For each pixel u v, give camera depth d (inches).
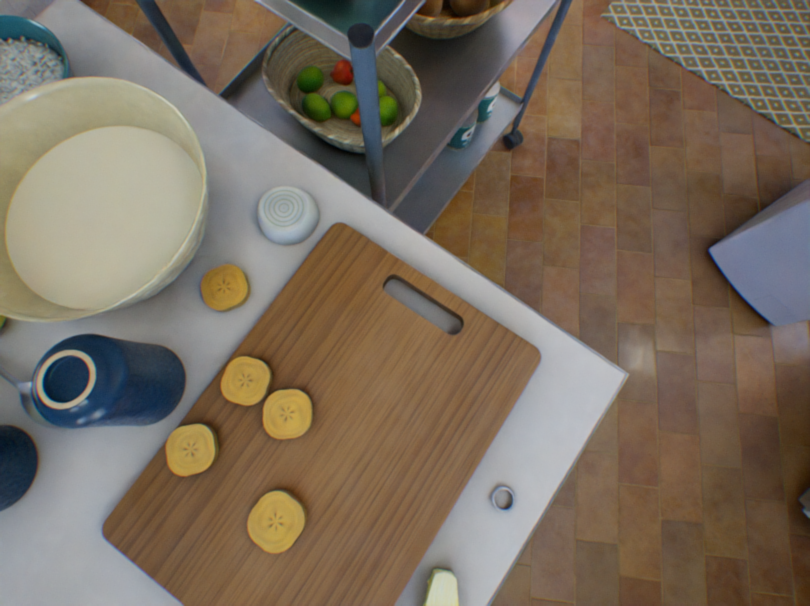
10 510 15.79
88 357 12.95
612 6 58.37
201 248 18.13
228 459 15.52
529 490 15.92
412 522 15.03
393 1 15.99
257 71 31.73
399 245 18.15
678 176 52.68
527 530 15.61
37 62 18.27
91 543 15.54
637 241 50.74
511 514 15.74
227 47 57.15
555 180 52.59
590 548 43.19
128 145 17.09
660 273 49.83
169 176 16.78
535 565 42.85
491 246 50.63
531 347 16.44
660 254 50.37
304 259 18.01
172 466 15.14
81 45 20.51
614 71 56.26
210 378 16.89
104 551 15.48
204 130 19.44
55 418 12.78
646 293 49.28
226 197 18.67
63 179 16.76
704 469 44.90
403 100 30.18
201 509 15.14
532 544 43.35
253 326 17.36
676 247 50.56
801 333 48.19
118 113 16.82
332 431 15.74
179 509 15.14
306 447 15.61
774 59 56.37
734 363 47.49
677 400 46.53
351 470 15.43
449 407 15.93
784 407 46.34
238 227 18.35
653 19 57.86
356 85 15.86
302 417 15.51
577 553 43.09
